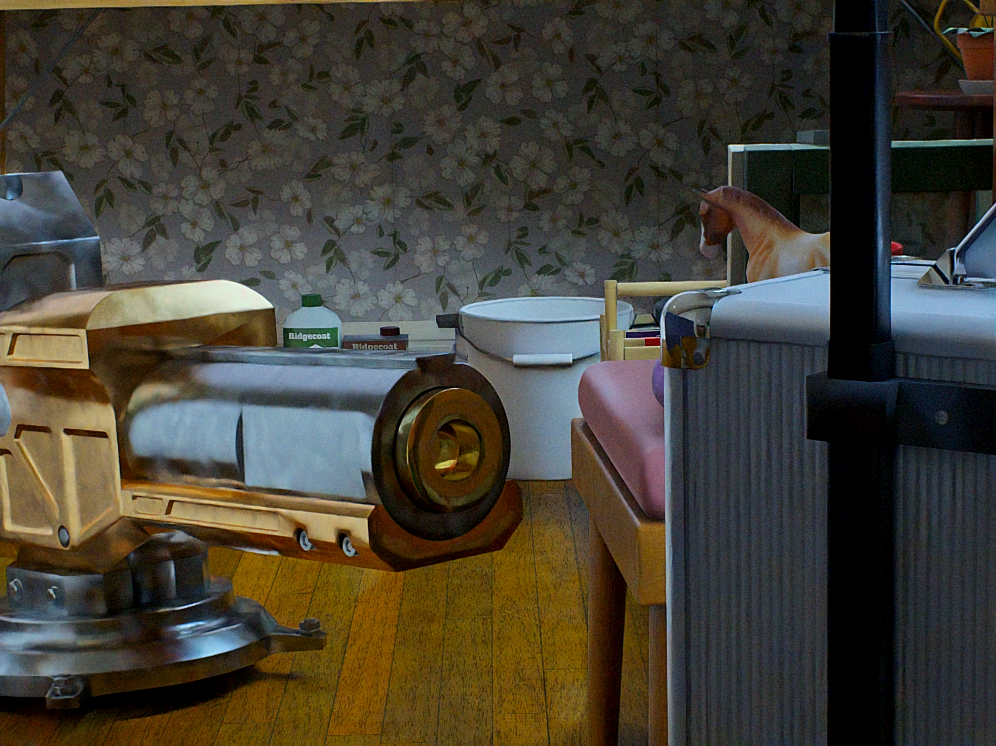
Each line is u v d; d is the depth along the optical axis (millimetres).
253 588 3079
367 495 2171
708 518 966
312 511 2214
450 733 2450
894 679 921
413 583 3087
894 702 922
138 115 4178
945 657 905
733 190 1753
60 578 2578
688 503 972
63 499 2554
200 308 2527
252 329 2567
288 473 2265
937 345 888
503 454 2255
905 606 913
